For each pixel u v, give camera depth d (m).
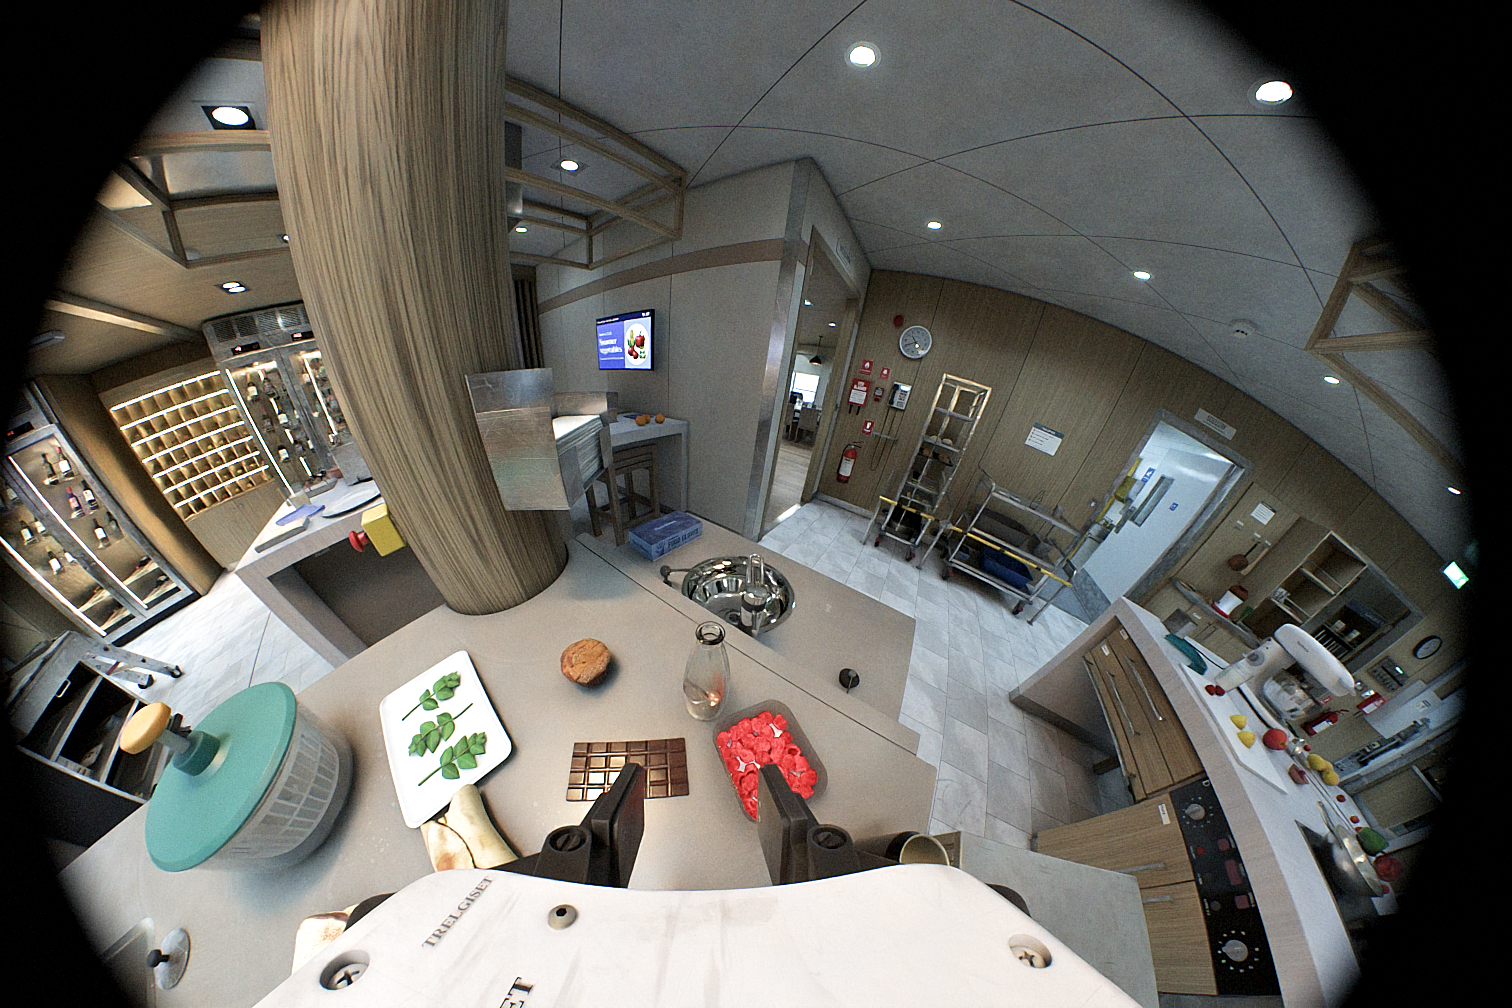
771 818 0.075
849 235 1.330
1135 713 0.573
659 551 0.816
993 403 1.886
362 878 0.129
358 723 0.253
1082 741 1.098
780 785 0.082
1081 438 1.538
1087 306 1.000
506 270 0.262
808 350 6.748
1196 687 0.388
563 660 0.375
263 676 0.712
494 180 0.167
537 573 0.519
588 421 0.445
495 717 0.315
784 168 0.825
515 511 0.430
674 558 0.841
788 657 0.602
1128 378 1.096
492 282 0.244
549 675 0.399
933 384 2.117
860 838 0.262
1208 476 0.971
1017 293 1.325
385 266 0.135
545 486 0.355
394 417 0.232
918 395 2.246
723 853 0.253
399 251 0.136
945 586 2.272
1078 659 1.003
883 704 0.524
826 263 1.368
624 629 0.493
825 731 0.382
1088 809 0.795
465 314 0.232
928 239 1.164
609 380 2.338
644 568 0.789
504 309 0.284
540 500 0.368
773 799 0.076
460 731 0.295
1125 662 0.703
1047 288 1.078
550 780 0.285
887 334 2.109
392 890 0.136
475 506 0.364
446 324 0.219
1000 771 1.029
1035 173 0.403
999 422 1.928
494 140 0.132
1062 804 0.847
